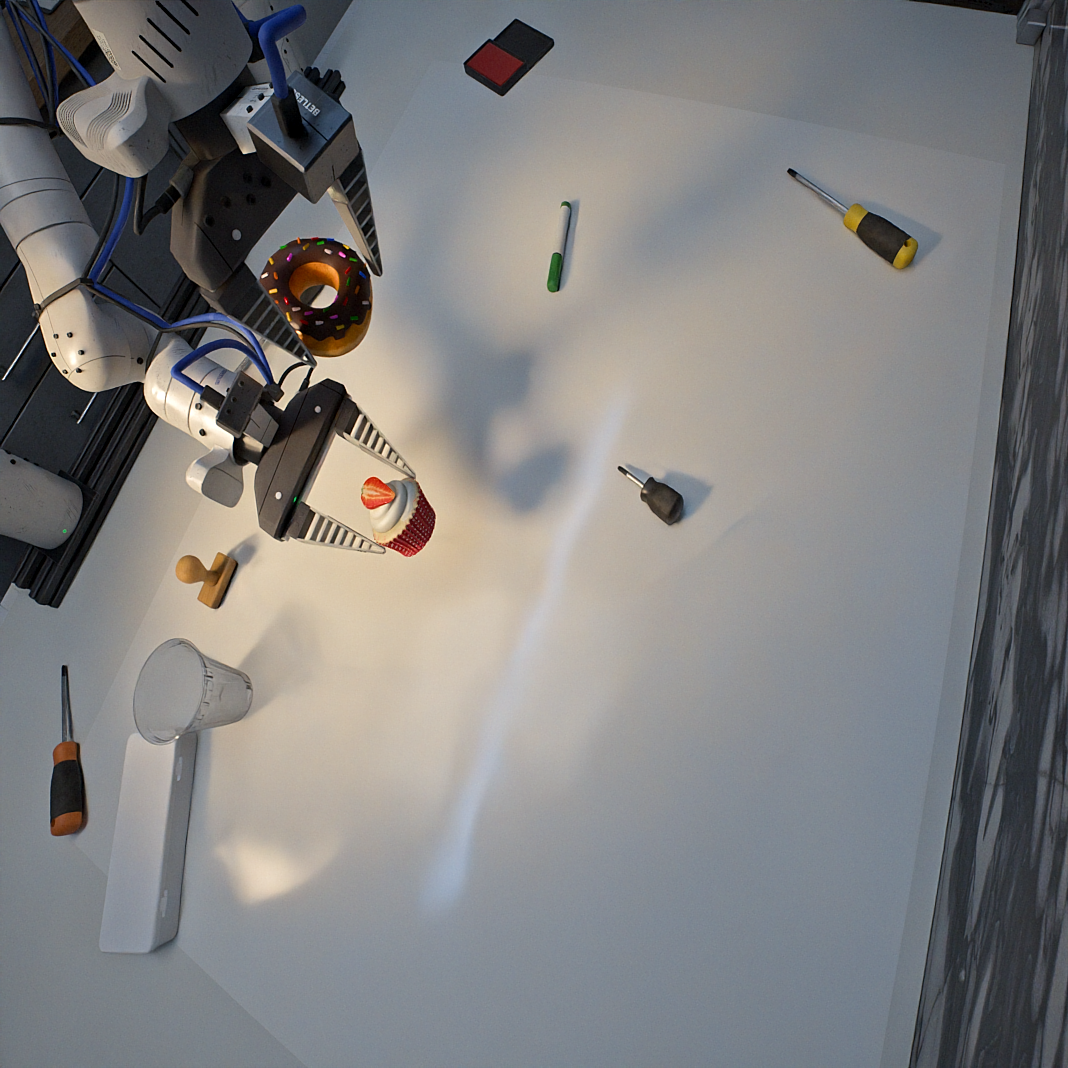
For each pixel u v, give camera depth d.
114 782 0.641
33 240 0.443
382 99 0.947
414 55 0.971
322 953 0.543
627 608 0.596
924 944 0.458
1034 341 0.554
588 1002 0.490
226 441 0.490
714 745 0.539
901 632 0.538
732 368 0.661
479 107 0.891
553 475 0.660
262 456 0.505
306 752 0.610
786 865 0.495
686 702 0.556
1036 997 0.337
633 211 0.763
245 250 0.332
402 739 0.596
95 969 0.577
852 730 0.519
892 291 0.654
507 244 0.786
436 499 0.679
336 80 0.951
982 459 0.575
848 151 0.731
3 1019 0.577
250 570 0.697
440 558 0.654
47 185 0.446
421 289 0.789
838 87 0.771
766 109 0.781
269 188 0.329
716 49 0.838
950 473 0.576
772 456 0.618
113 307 0.490
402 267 0.809
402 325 0.774
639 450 0.650
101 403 1.285
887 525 0.572
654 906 0.505
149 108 0.253
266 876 0.576
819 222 0.704
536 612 0.613
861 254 0.678
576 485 0.651
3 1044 0.569
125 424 0.779
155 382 0.479
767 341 0.664
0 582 0.974
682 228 0.739
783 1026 0.458
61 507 0.707
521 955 0.512
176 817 0.593
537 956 0.509
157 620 0.700
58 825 0.601
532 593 0.620
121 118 0.241
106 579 0.736
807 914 0.481
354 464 0.717
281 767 0.610
